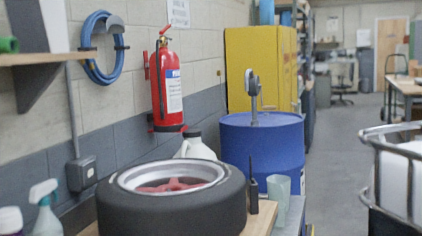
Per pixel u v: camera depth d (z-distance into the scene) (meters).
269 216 1.482
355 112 8.515
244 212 1.334
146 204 1.168
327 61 11.600
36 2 1.074
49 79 1.134
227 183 1.288
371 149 5.644
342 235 3.217
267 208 1.555
